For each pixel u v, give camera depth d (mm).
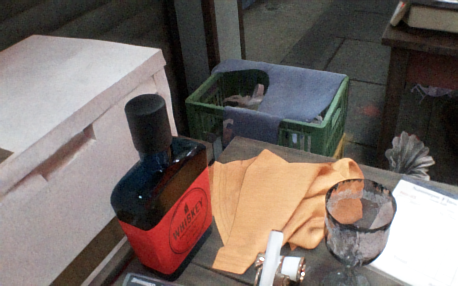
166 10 1416
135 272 535
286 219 562
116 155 559
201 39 1444
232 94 1499
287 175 614
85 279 550
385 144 1449
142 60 574
